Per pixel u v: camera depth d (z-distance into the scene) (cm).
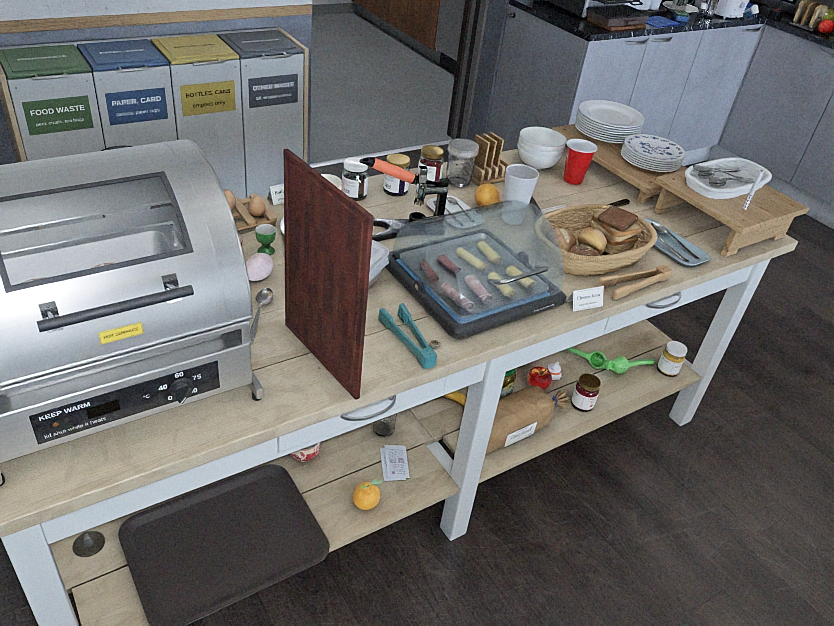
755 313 315.0
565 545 208.9
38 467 117.6
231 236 112.6
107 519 127.1
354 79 487.1
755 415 262.3
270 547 170.6
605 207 198.1
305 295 140.3
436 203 187.7
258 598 185.9
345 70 498.9
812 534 221.8
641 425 251.8
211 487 181.0
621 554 208.5
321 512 180.4
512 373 209.5
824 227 387.9
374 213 194.2
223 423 129.4
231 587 161.6
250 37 285.3
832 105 364.9
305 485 186.5
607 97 350.3
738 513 225.3
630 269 185.7
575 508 219.9
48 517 113.0
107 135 260.5
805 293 332.6
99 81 248.4
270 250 173.2
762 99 395.6
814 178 382.5
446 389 161.6
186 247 109.1
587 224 202.2
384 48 545.3
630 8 342.2
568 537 211.2
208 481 135.8
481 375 166.1
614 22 326.9
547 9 345.7
